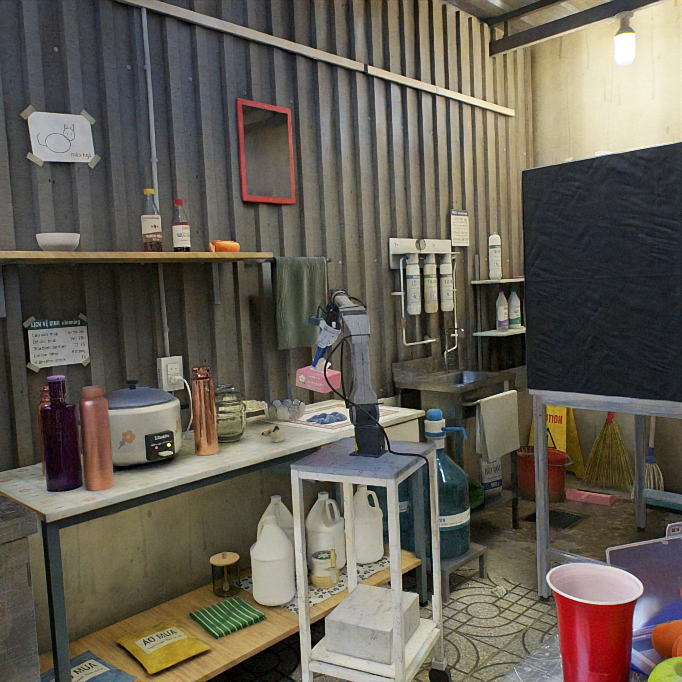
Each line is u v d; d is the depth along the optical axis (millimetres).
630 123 3858
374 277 3215
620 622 654
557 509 3684
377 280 3231
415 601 2052
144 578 2336
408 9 3326
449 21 3578
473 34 3746
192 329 2457
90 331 2177
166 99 2384
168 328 2364
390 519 1769
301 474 1884
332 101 2986
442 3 3646
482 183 3883
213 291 2520
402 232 3327
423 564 2638
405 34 3313
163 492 1795
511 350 4159
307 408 2758
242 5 2617
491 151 3906
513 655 2276
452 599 2698
